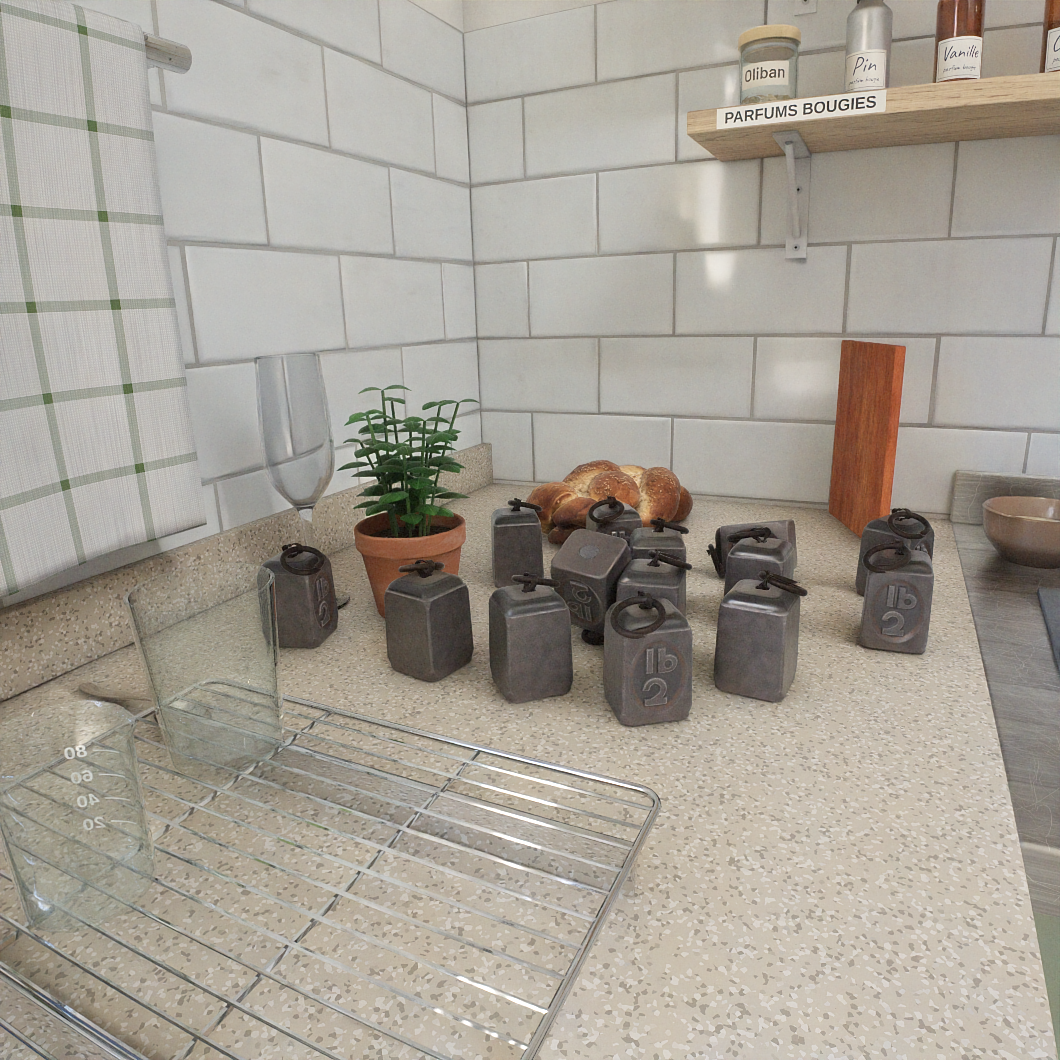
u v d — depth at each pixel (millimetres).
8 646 494
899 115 641
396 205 855
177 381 522
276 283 703
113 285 471
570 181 935
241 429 683
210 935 299
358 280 809
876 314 824
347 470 826
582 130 911
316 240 745
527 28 905
